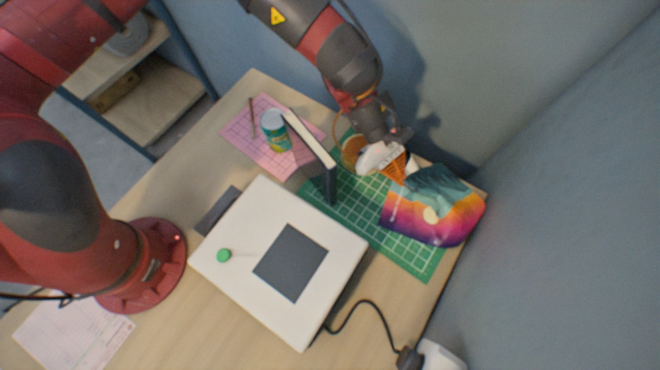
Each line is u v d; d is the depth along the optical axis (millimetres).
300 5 378
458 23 614
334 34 397
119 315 587
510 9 537
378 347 556
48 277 389
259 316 434
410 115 945
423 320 573
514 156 664
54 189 337
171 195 692
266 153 730
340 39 402
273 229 487
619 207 272
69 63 447
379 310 577
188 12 1245
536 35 547
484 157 902
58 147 360
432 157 1063
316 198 679
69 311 592
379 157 614
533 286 326
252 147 738
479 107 759
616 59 455
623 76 404
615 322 211
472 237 619
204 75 1719
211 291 603
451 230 608
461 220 607
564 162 423
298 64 1081
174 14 1336
